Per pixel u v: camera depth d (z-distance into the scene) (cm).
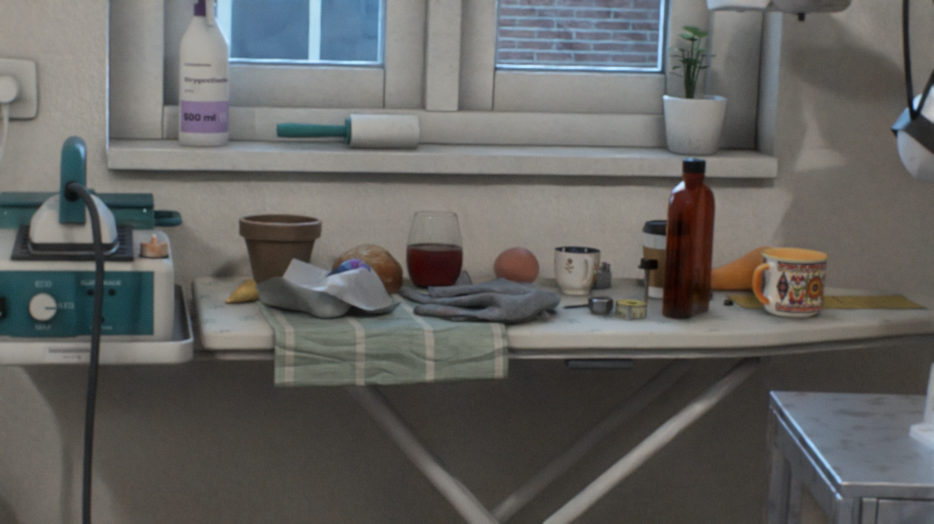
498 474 302.6
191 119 285.3
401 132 290.4
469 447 301.0
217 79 285.2
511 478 303.1
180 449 293.3
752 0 272.3
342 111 297.0
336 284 254.8
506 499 287.3
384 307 258.8
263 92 297.6
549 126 302.9
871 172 304.3
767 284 269.8
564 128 303.4
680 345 258.9
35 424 288.8
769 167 298.1
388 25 299.1
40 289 243.5
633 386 303.8
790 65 299.0
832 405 233.7
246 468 295.5
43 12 278.5
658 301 277.9
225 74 286.2
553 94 305.4
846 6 277.4
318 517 298.8
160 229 286.9
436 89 298.8
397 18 299.1
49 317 242.7
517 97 304.5
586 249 283.8
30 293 243.3
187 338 257.6
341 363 250.2
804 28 298.3
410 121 291.2
